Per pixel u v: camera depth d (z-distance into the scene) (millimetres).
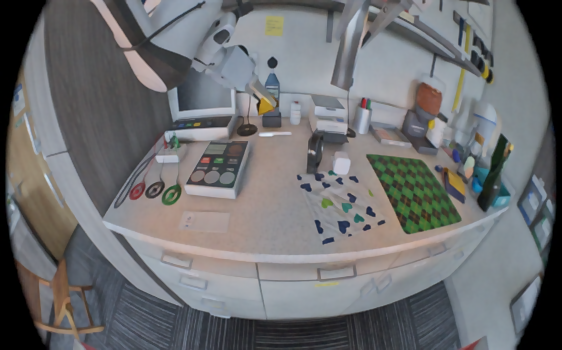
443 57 491
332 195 440
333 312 765
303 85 725
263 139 634
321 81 712
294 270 426
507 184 378
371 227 366
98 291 711
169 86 186
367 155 585
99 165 334
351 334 827
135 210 363
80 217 374
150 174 473
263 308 669
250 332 854
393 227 364
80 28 131
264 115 698
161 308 847
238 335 832
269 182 470
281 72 694
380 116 767
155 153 529
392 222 375
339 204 418
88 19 147
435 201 419
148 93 565
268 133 648
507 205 354
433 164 584
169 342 696
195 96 641
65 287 316
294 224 376
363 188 461
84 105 240
